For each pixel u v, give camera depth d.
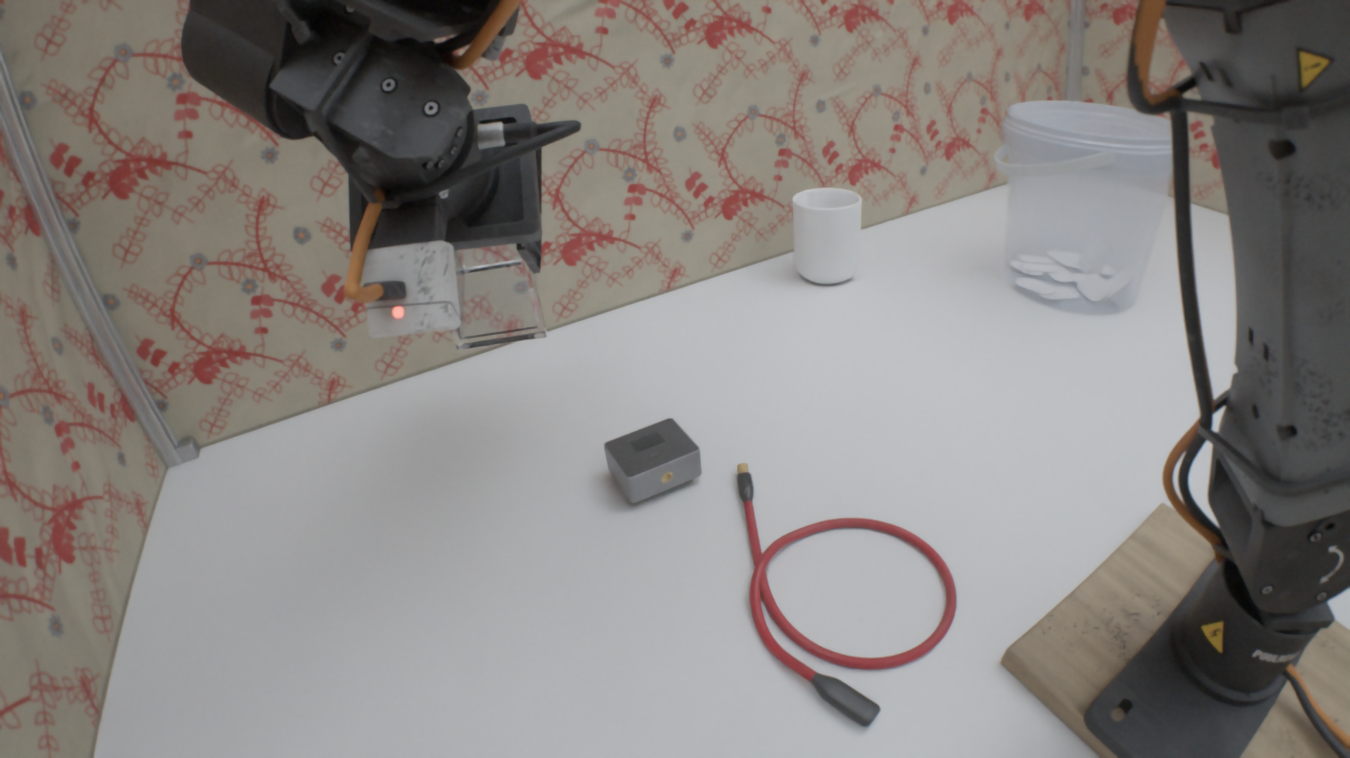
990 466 0.411
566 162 0.633
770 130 0.711
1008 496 0.383
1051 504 0.366
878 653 0.307
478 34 0.199
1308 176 0.109
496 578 0.404
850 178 0.789
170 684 0.338
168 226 0.500
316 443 0.576
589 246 0.684
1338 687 0.178
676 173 0.687
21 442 0.341
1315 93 0.096
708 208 0.723
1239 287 0.159
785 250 0.795
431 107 0.203
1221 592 0.205
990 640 0.295
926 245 0.760
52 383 0.402
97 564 0.385
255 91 0.211
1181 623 0.236
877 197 0.823
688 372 0.590
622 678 0.324
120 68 0.427
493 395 0.607
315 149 0.530
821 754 0.264
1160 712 0.207
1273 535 0.156
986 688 0.271
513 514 0.457
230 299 0.552
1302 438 0.139
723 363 0.594
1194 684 0.211
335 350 0.617
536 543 0.428
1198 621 0.218
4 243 0.373
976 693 0.270
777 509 0.420
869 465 0.440
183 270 0.522
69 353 0.441
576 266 0.688
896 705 0.277
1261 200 0.129
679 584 0.378
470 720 0.311
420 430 0.572
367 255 0.237
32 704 0.255
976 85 0.815
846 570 0.362
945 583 0.331
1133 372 0.463
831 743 0.268
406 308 0.239
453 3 0.211
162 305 0.525
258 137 0.504
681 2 0.603
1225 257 0.606
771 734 0.279
